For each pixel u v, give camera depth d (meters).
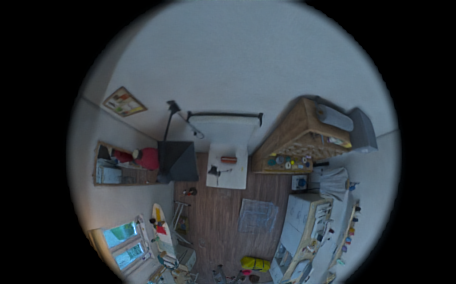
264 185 2.085
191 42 0.190
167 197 1.799
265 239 1.849
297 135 0.512
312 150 0.735
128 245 0.488
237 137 1.141
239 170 1.430
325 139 0.601
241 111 0.695
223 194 2.062
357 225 0.413
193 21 0.102
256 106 0.618
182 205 1.947
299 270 0.800
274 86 0.419
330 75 0.214
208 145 1.677
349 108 0.324
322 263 0.608
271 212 1.977
